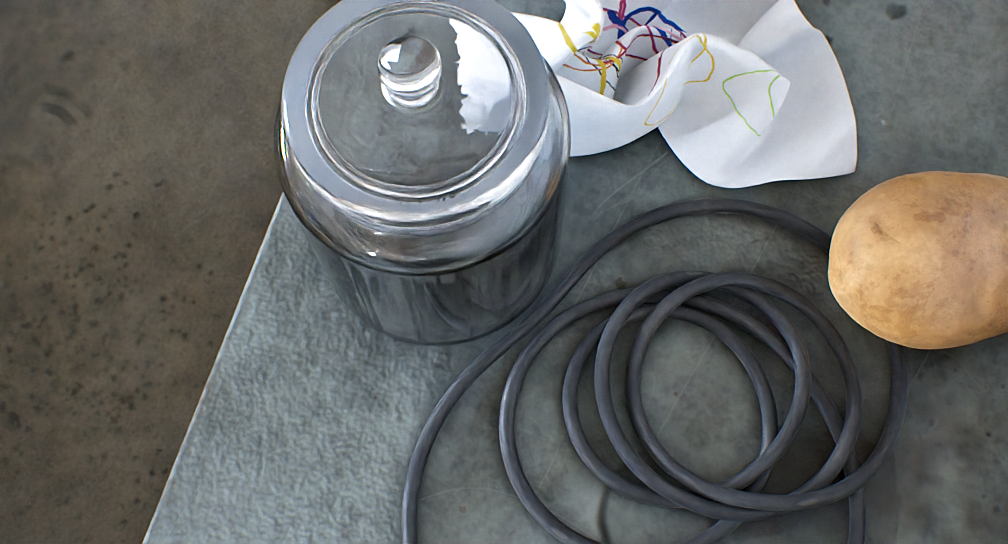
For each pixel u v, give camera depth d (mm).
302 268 544
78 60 1536
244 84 1521
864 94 567
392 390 526
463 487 512
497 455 516
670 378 525
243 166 1485
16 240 1459
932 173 497
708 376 525
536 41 518
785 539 503
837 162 548
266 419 523
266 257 546
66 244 1457
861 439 515
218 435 521
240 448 519
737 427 518
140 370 1405
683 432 518
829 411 512
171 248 1453
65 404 1394
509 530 506
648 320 521
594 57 561
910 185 487
